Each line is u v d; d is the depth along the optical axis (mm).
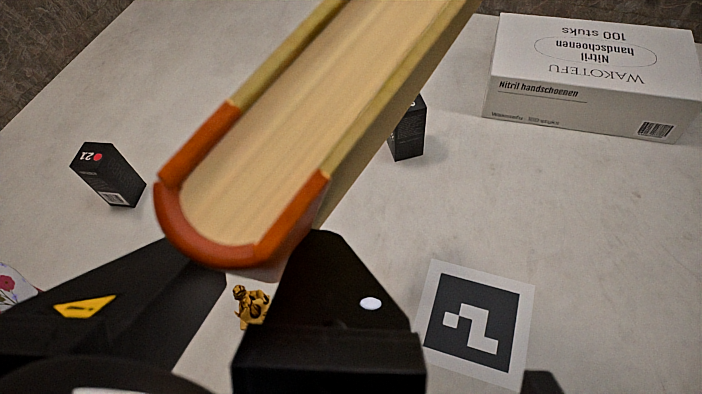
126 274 116
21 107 610
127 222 476
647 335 353
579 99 446
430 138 498
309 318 96
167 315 111
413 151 475
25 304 101
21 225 490
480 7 613
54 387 51
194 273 129
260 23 666
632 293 374
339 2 82
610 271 387
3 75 576
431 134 501
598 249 400
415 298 393
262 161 77
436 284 398
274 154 77
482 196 447
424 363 71
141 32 689
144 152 535
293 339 77
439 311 384
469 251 413
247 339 77
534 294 383
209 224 73
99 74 637
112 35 693
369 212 450
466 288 393
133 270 119
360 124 78
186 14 704
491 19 611
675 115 426
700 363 337
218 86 591
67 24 644
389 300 104
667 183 432
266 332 79
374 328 93
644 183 435
